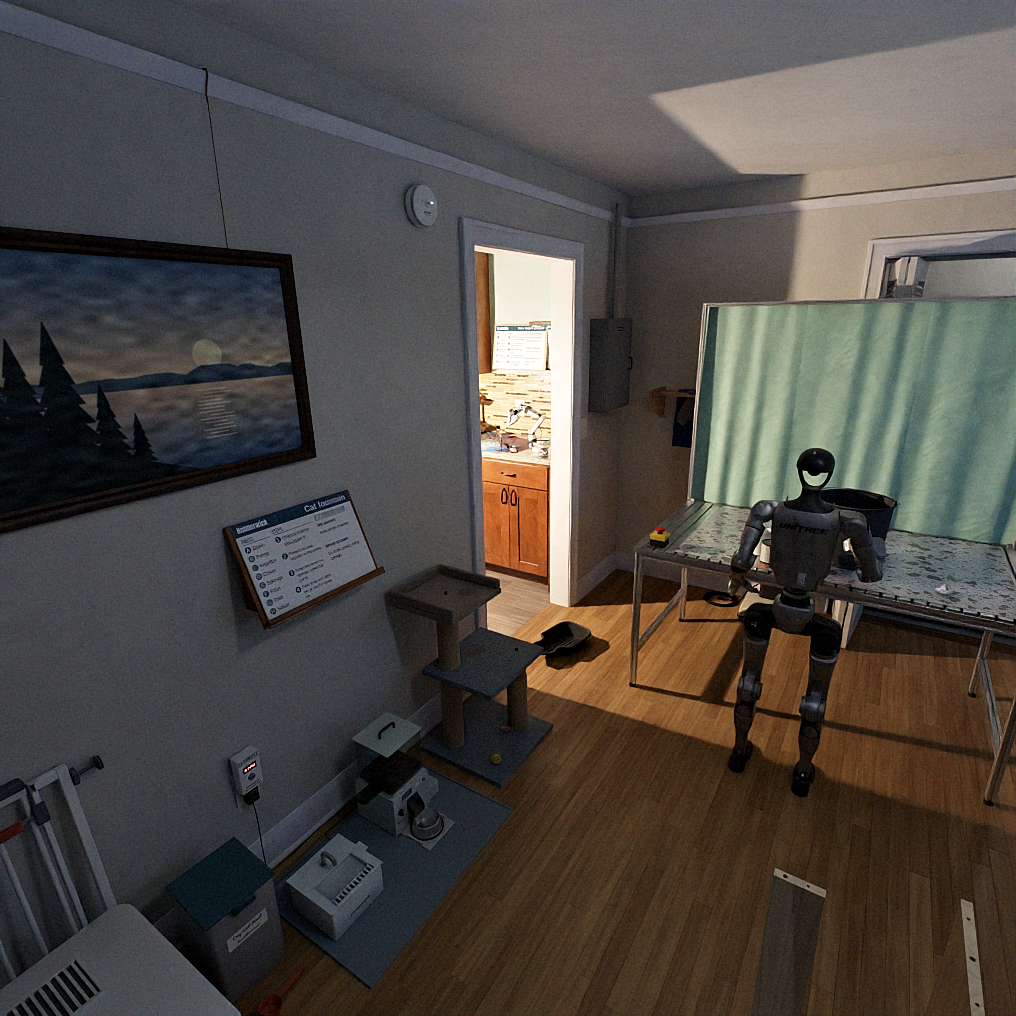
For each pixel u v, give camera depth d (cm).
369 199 188.8
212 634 166.2
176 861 167.8
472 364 245.5
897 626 341.9
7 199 114.6
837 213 300.6
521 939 172.2
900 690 283.7
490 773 232.4
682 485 384.7
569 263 308.0
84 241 124.3
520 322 416.1
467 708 271.6
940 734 253.6
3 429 118.8
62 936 144.8
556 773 234.9
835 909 179.6
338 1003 156.6
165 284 140.2
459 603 219.6
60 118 119.6
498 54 161.7
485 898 184.5
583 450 353.6
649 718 266.4
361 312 193.3
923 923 175.1
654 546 264.7
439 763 241.1
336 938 171.6
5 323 116.4
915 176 280.4
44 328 121.9
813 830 207.2
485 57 163.5
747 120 219.1
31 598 128.3
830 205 300.4
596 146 249.4
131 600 146.1
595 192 315.6
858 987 158.7
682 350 361.1
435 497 241.2
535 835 206.8
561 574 365.8
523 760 240.9
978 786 225.5
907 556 249.6
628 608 367.7
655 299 361.4
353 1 134.0
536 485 371.7
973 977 94.0
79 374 128.3
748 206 318.8
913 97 198.2
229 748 176.8
